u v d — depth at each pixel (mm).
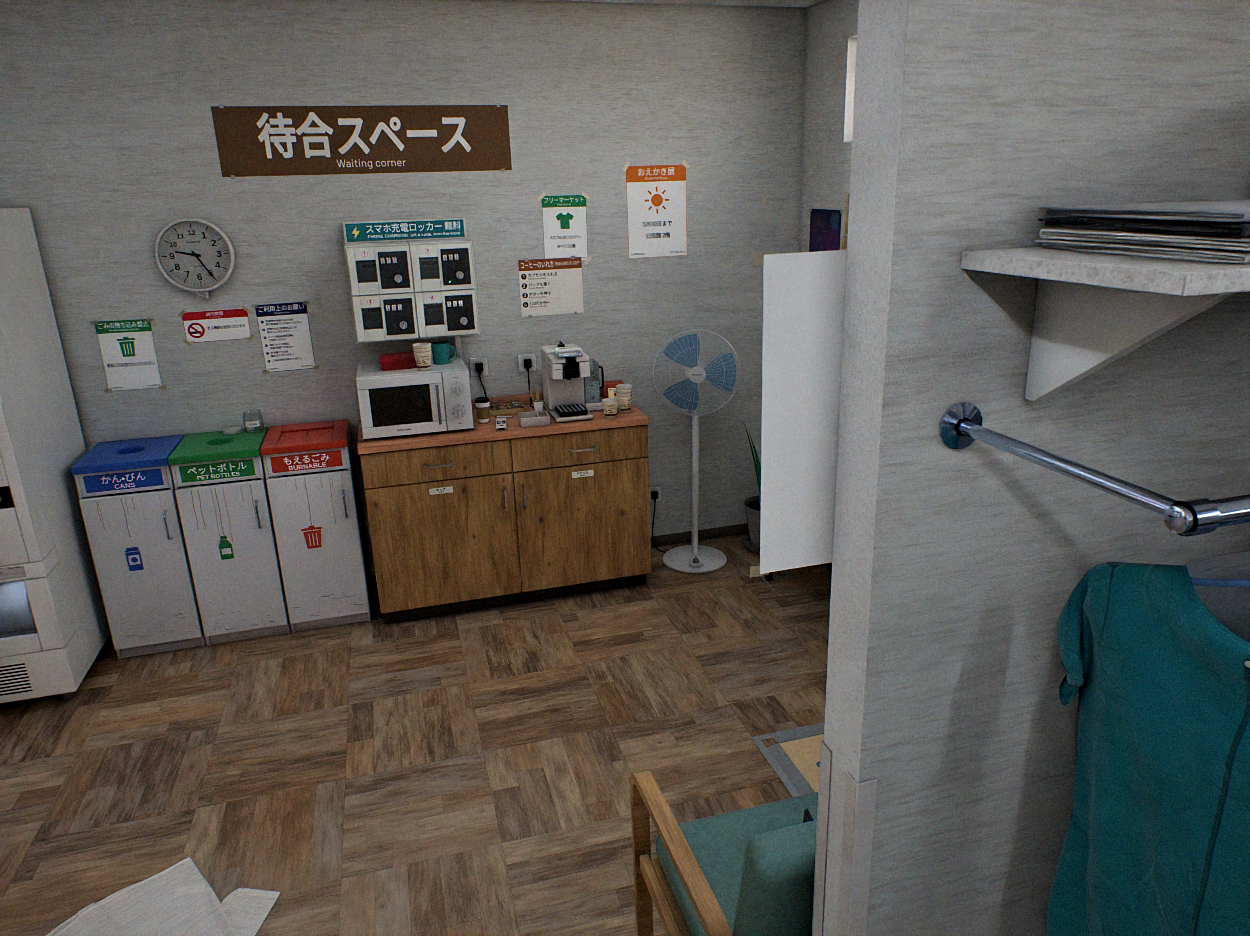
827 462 1144
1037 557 1162
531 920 2285
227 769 2926
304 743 3052
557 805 2708
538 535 3897
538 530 3890
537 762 2914
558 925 2267
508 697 3292
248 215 3630
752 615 3858
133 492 3777
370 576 4231
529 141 3855
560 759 2925
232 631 3727
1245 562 981
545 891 2378
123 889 2426
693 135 4049
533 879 2421
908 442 1051
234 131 3525
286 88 3534
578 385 3953
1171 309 863
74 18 3274
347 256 3531
